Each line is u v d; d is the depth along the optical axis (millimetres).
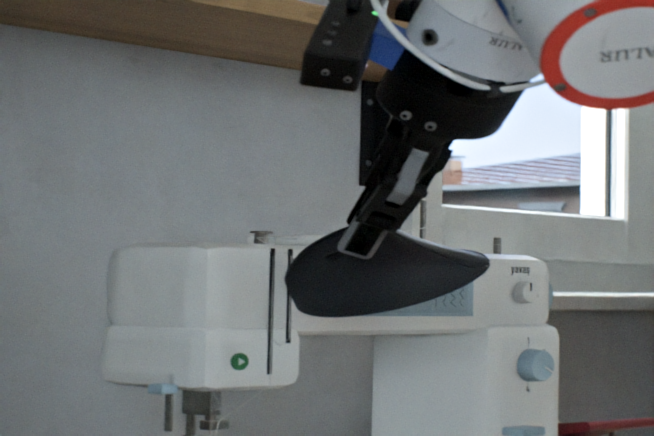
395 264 985
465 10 839
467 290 1177
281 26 1308
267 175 1533
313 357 1567
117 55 1407
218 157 1488
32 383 1326
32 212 1334
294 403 1545
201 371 992
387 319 1115
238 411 1492
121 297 1046
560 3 721
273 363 1029
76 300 1362
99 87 1391
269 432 1519
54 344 1344
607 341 1934
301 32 1337
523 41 755
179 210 1450
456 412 1196
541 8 732
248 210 1513
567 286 2018
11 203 1319
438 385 1209
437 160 922
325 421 1575
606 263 2083
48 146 1349
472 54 851
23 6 1233
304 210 1567
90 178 1379
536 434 1185
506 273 1214
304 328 1059
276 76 1548
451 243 1826
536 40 730
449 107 877
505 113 896
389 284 988
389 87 895
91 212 1378
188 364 997
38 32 1346
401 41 852
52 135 1352
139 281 1035
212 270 1002
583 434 1514
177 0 1197
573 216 2001
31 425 1323
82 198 1372
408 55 880
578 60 728
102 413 1377
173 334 1010
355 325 1094
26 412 1320
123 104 1409
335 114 1605
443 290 984
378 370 1250
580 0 713
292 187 1557
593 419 1905
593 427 1445
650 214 2129
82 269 1368
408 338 1232
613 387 1938
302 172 1568
